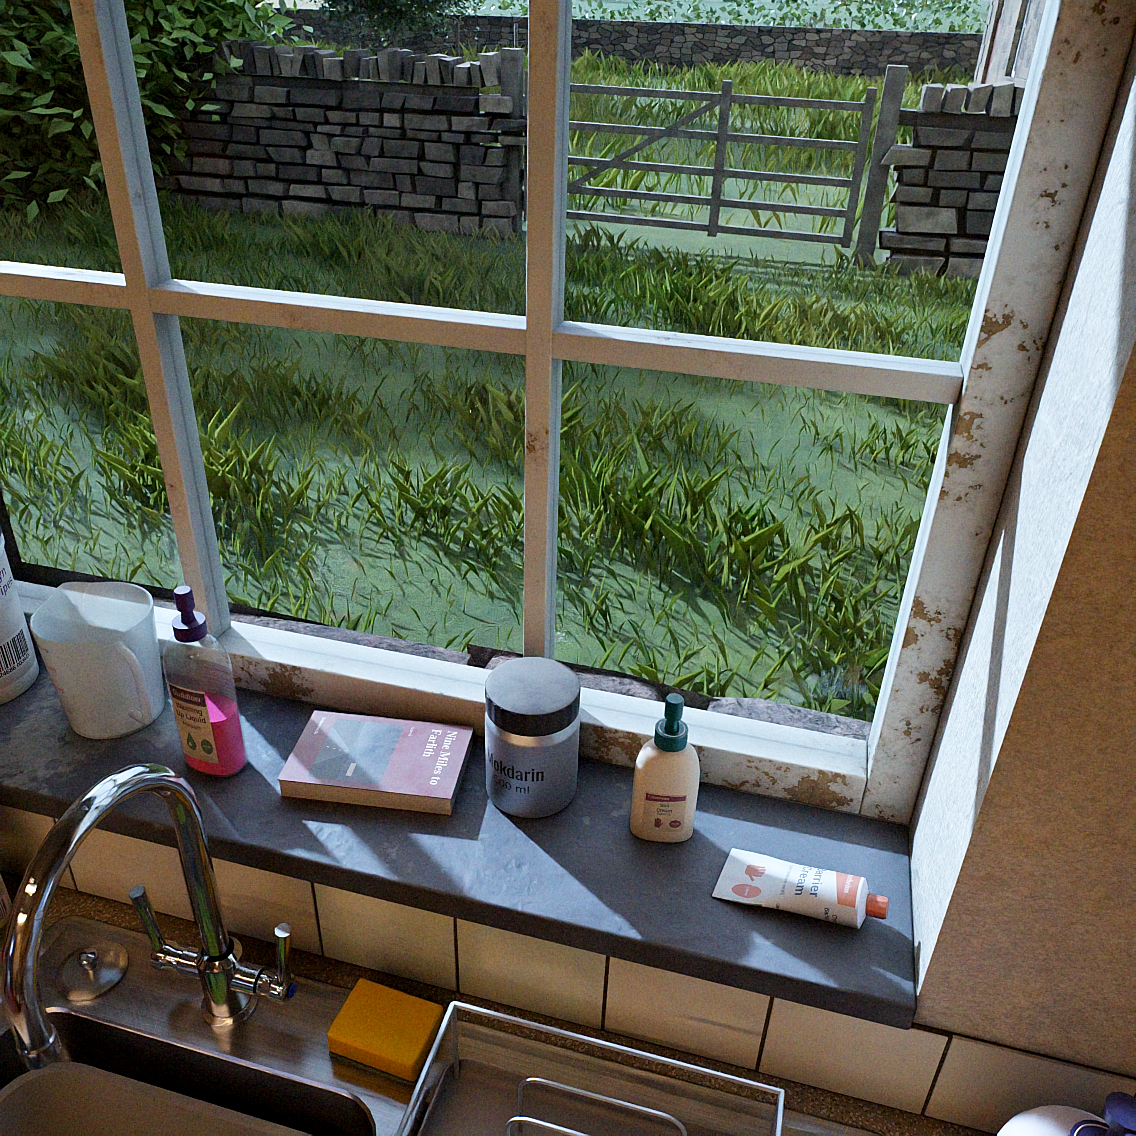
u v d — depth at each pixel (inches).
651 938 33.61
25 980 25.53
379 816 38.21
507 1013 37.61
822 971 32.66
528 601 38.77
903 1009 31.71
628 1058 36.15
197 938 40.18
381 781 38.56
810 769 38.59
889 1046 33.15
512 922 34.81
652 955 33.68
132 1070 37.70
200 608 43.78
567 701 36.31
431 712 42.55
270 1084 35.63
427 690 42.12
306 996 37.90
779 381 31.86
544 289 32.42
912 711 36.06
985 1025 31.90
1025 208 27.22
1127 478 22.36
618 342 32.67
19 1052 26.50
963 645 33.88
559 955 35.45
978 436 30.59
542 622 39.09
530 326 33.18
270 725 42.72
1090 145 26.10
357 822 37.91
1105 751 25.89
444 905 35.36
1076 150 26.24
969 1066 32.62
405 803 38.34
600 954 34.82
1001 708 27.25
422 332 34.40
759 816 38.76
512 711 35.77
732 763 39.49
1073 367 25.49
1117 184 24.16
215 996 35.99
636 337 32.84
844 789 38.62
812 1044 34.14
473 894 35.04
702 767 40.00
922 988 31.85
